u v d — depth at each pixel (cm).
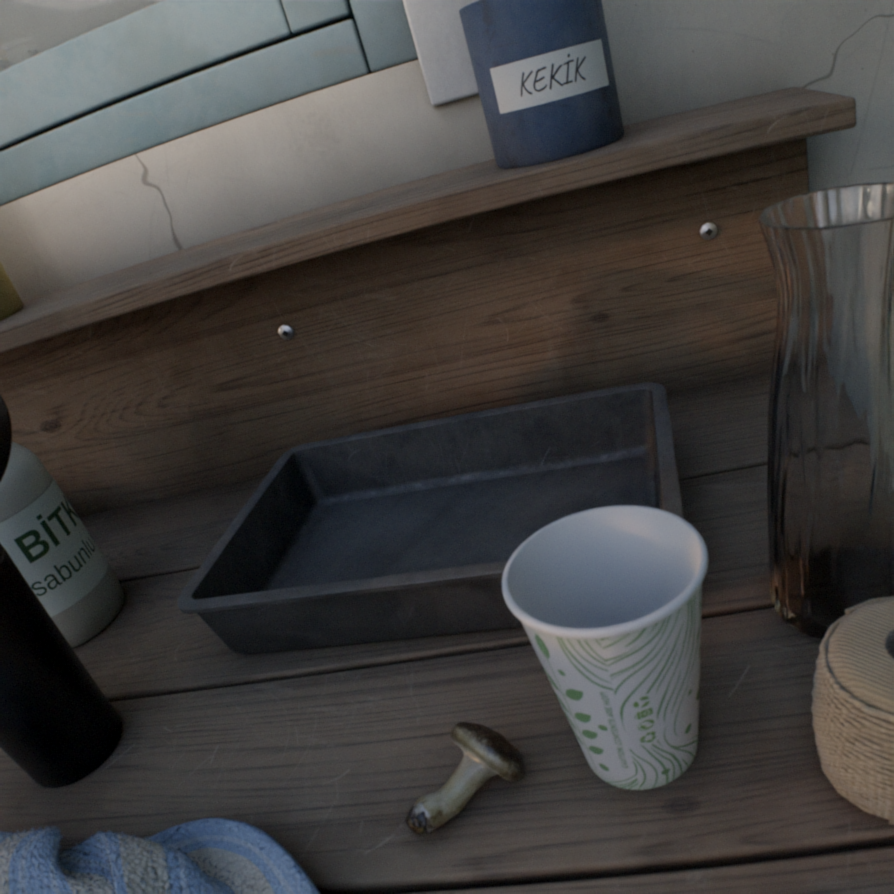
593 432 55.6
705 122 45.1
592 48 43.1
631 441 55.5
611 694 27.8
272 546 54.6
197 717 43.9
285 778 38.1
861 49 50.6
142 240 61.8
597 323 61.0
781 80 52.3
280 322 62.4
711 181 54.0
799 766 31.2
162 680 47.9
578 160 44.3
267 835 33.3
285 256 48.6
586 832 31.2
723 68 52.1
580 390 64.5
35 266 63.5
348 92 54.5
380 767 37.2
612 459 55.8
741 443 54.1
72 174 59.6
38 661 38.4
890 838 27.8
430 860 32.0
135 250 62.4
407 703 40.5
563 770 34.2
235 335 63.2
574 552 32.3
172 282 49.9
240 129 56.4
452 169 57.5
